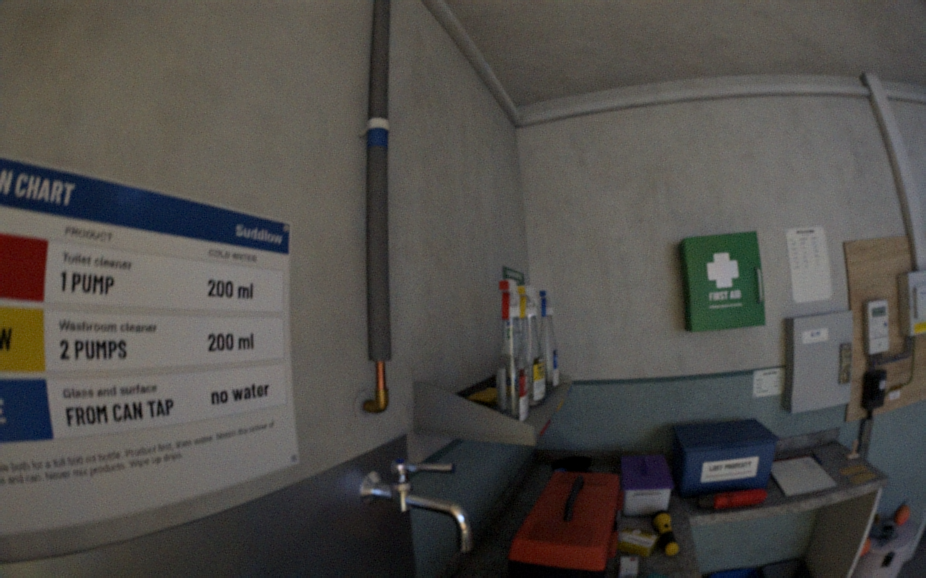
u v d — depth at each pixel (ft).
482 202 3.552
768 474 2.463
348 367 1.687
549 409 2.330
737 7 2.447
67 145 0.650
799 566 2.345
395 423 1.971
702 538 3.410
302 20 1.502
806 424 2.946
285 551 1.161
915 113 1.794
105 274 0.772
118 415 0.752
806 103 3.096
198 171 1.069
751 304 3.264
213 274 1.109
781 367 3.267
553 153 4.987
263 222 1.315
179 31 0.937
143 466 0.783
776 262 3.417
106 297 0.771
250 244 1.256
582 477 2.618
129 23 0.755
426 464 1.549
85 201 0.715
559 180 4.925
